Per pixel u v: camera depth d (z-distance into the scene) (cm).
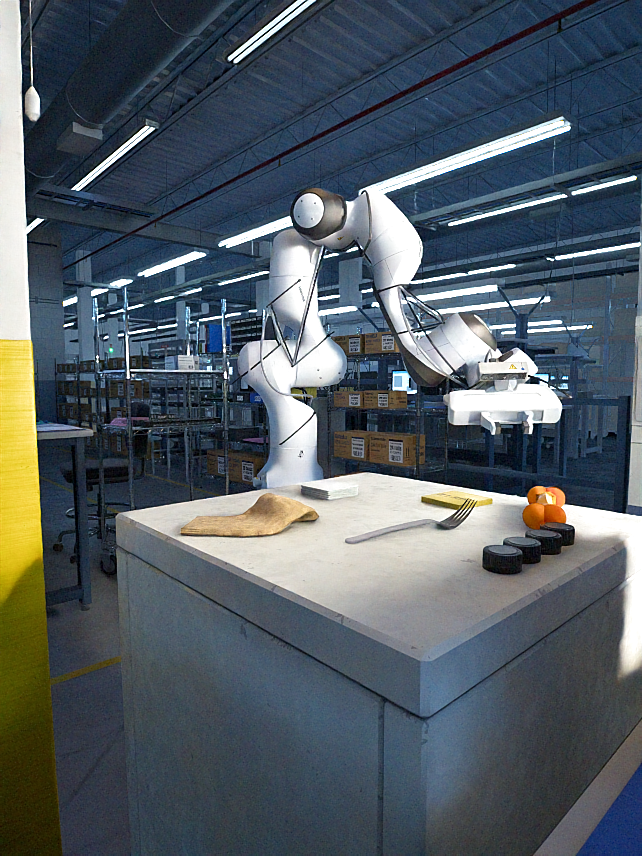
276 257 118.6
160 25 315.5
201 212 1081.5
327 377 123.9
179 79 587.1
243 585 52.3
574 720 54.3
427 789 37.1
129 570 73.6
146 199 989.7
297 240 117.4
